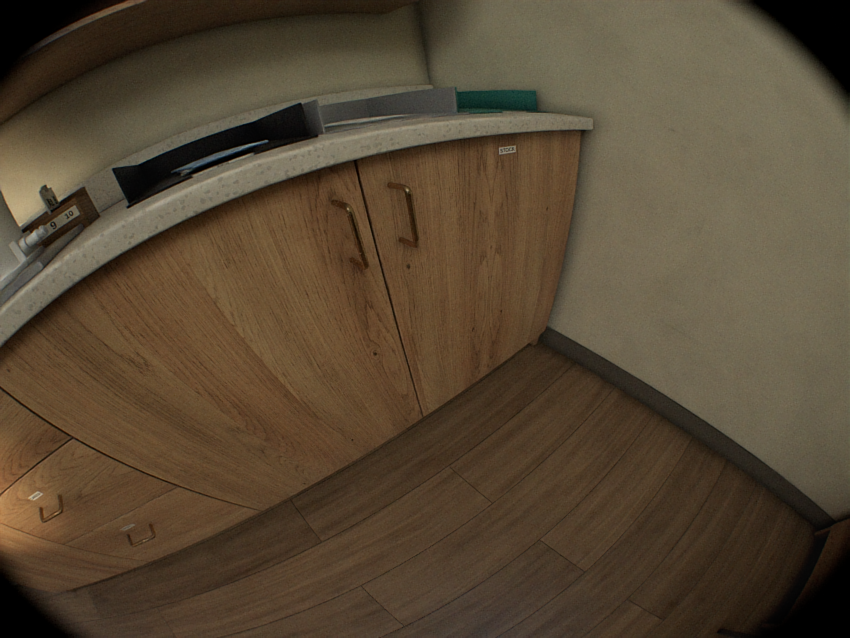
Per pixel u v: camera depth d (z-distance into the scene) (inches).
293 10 13.34
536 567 22.00
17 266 6.38
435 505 29.24
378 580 22.62
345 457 28.92
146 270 9.59
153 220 8.04
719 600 10.61
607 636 12.81
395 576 22.95
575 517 25.64
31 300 5.70
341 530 27.45
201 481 18.01
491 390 40.16
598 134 20.41
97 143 13.34
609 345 35.21
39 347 7.08
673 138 15.50
